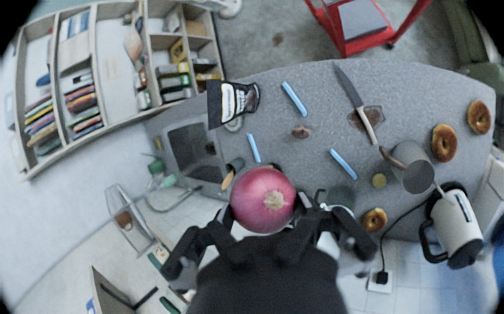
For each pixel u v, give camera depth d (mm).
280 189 145
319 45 851
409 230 353
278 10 806
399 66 200
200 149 1069
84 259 533
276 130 502
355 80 293
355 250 75
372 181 376
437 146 203
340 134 390
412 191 253
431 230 289
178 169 1044
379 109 291
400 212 360
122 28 612
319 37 810
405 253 335
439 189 198
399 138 288
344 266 69
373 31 435
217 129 648
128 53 777
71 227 620
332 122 387
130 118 819
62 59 279
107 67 677
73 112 532
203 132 965
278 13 825
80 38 305
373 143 337
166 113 817
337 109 361
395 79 225
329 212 120
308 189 542
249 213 143
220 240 98
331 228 115
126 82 865
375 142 332
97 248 633
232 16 994
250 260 80
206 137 972
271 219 142
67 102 430
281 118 470
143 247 644
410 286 232
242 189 150
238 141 617
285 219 148
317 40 834
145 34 628
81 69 495
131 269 512
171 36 847
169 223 789
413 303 182
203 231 129
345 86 313
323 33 774
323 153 448
